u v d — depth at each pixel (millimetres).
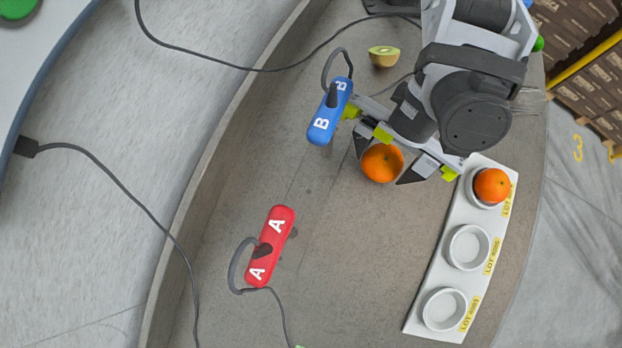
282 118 396
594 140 1334
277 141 389
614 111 969
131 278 294
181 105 291
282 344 332
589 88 988
